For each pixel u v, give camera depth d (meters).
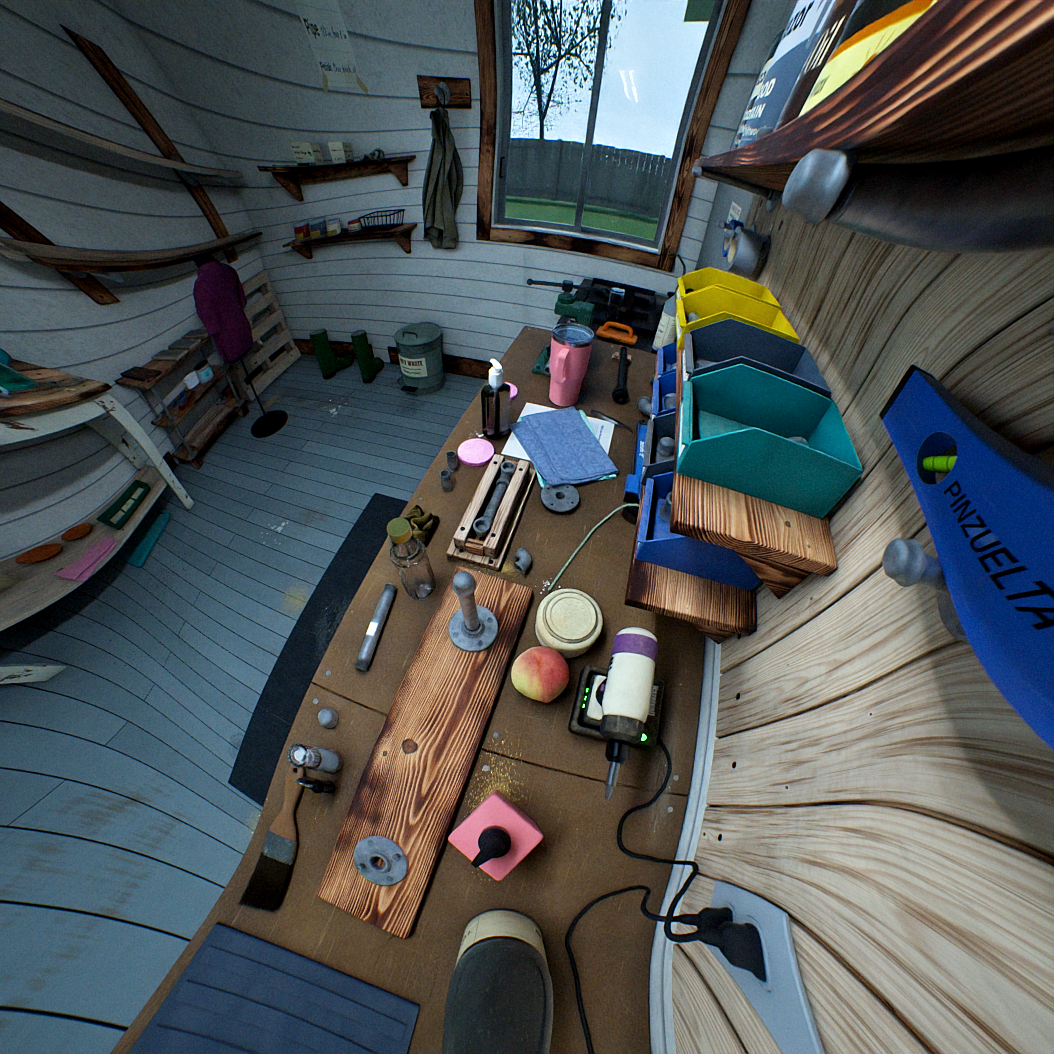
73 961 0.774
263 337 2.338
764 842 0.259
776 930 0.193
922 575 0.142
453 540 0.695
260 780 1.048
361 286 2.092
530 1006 0.246
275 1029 0.290
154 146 1.295
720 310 0.541
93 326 1.232
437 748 0.491
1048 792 0.119
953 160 0.109
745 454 0.317
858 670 0.245
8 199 1.090
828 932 0.170
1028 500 0.107
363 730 0.508
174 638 1.290
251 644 1.360
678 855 0.431
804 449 0.291
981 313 0.174
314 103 1.216
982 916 0.128
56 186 1.143
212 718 1.140
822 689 0.285
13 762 0.973
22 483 1.180
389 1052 0.286
